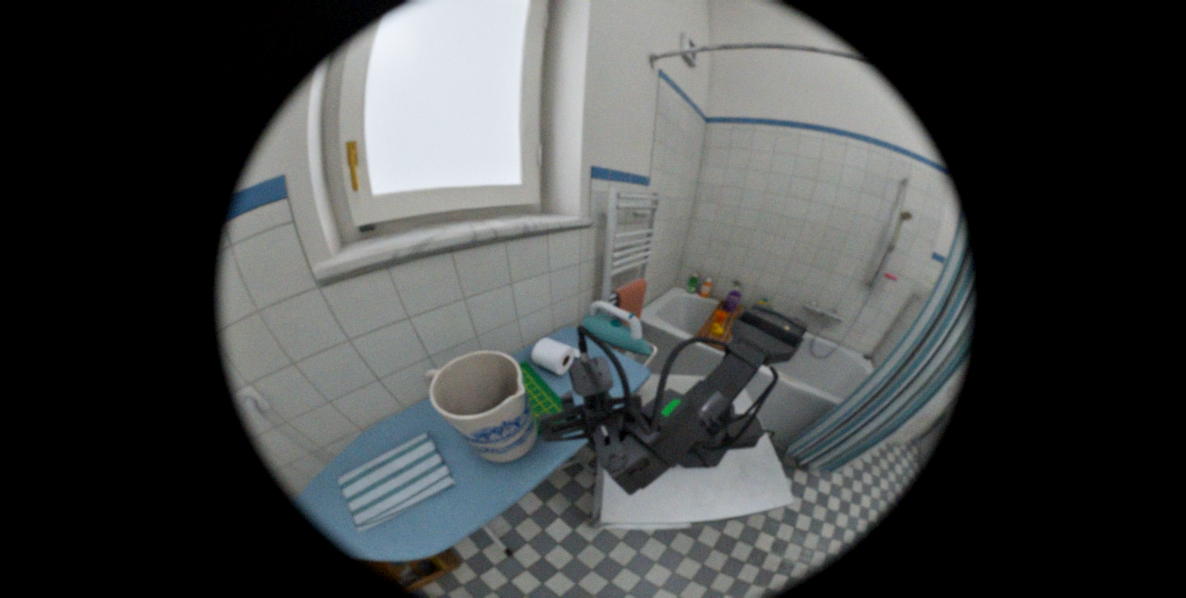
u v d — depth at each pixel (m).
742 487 0.368
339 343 0.336
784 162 1.034
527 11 0.358
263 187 0.130
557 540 0.643
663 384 0.195
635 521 0.324
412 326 0.466
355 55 0.163
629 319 0.688
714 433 0.434
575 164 0.677
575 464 1.015
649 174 0.978
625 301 1.000
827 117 0.721
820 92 0.657
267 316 0.197
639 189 0.955
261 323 0.186
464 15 0.268
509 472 0.346
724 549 0.548
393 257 0.365
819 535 0.438
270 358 0.205
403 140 0.409
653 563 0.538
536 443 0.411
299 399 0.262
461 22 0.282
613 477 0.163
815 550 0.365
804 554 0.374
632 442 0.197
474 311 0.592
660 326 1.349
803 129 0.857
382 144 0.375
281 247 0.199
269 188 0.141
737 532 0.616
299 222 0.217
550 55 0.521
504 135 0.608
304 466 0.243
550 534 0.667
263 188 0.131
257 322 0.178
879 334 0.933
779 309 1.413
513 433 0.322
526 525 0.695
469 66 0.403
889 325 0.871
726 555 0.517
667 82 0.760
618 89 0.613
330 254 0.285
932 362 0.310
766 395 0.303
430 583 0.302
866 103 0.491
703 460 0.417
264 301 0.188
